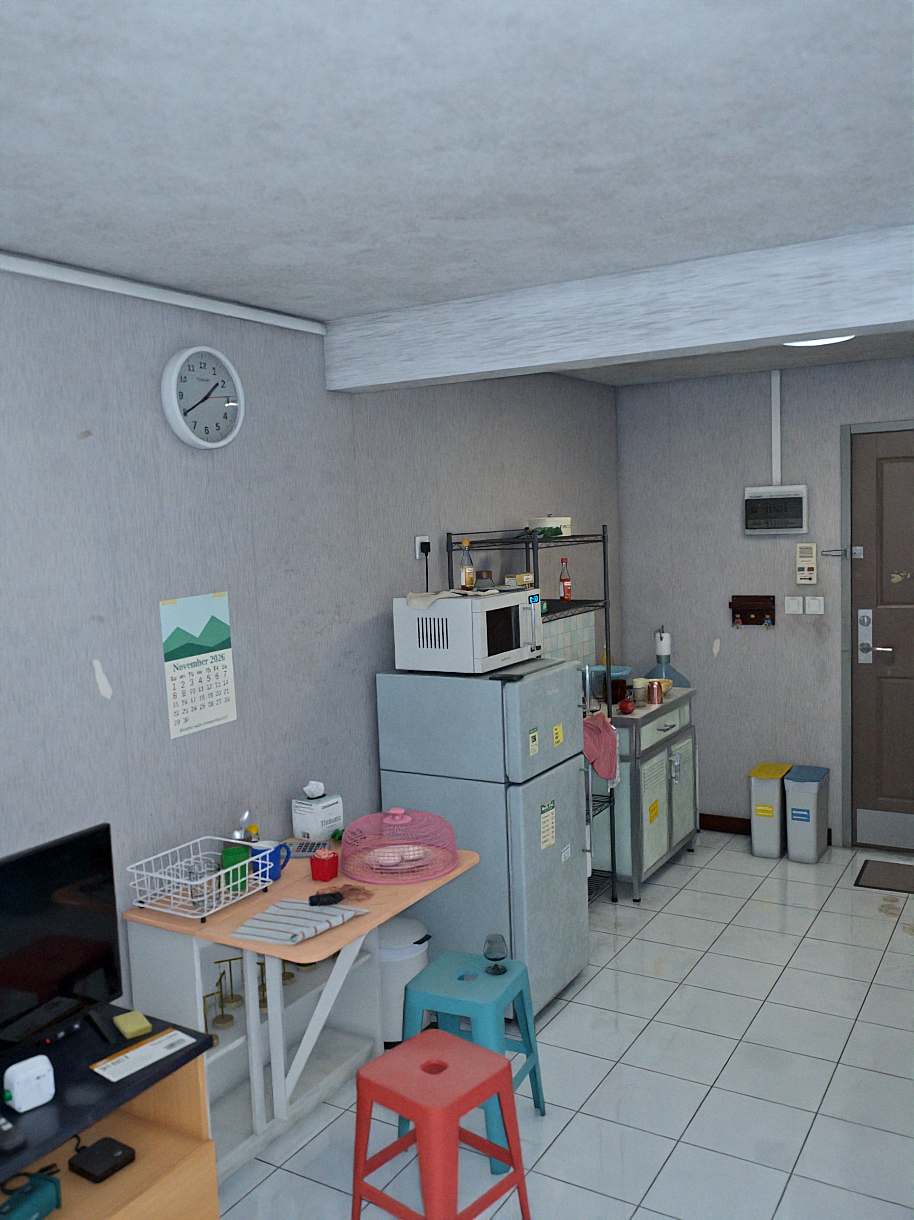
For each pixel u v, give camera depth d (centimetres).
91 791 259.9
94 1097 213.0
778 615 517.2
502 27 136.8
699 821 548.1
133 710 271.1
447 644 345.1
